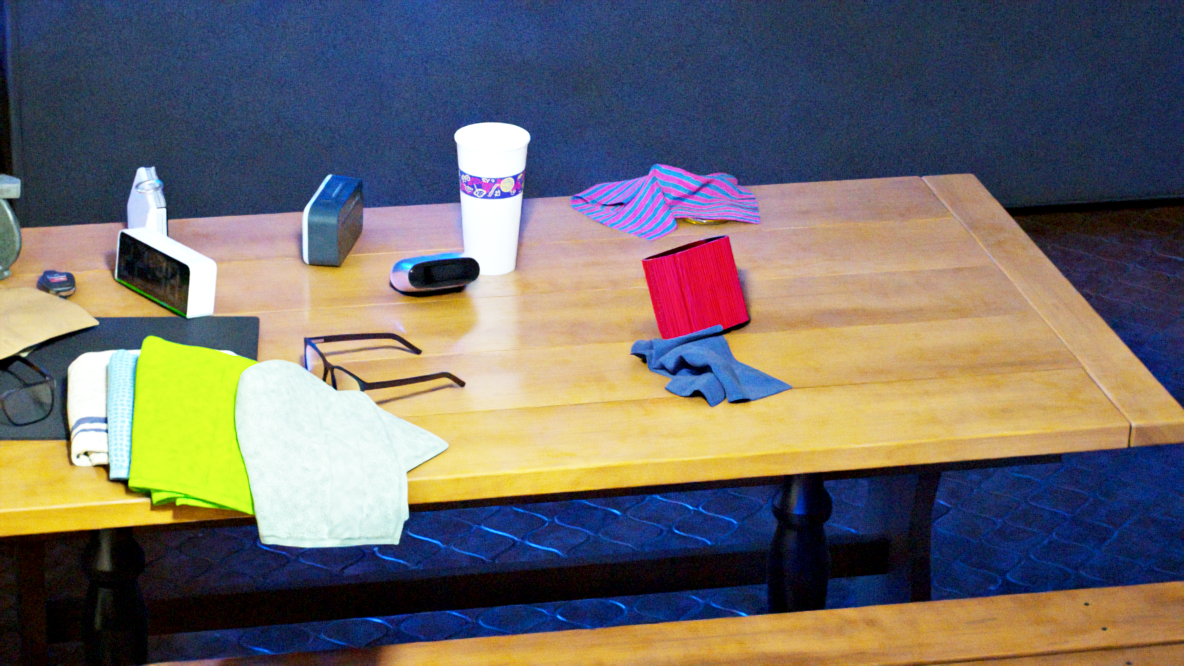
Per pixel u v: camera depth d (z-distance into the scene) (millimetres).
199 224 4028
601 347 3722
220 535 4862
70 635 4300
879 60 5779
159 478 3336
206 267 3745
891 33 5758
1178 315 5716
